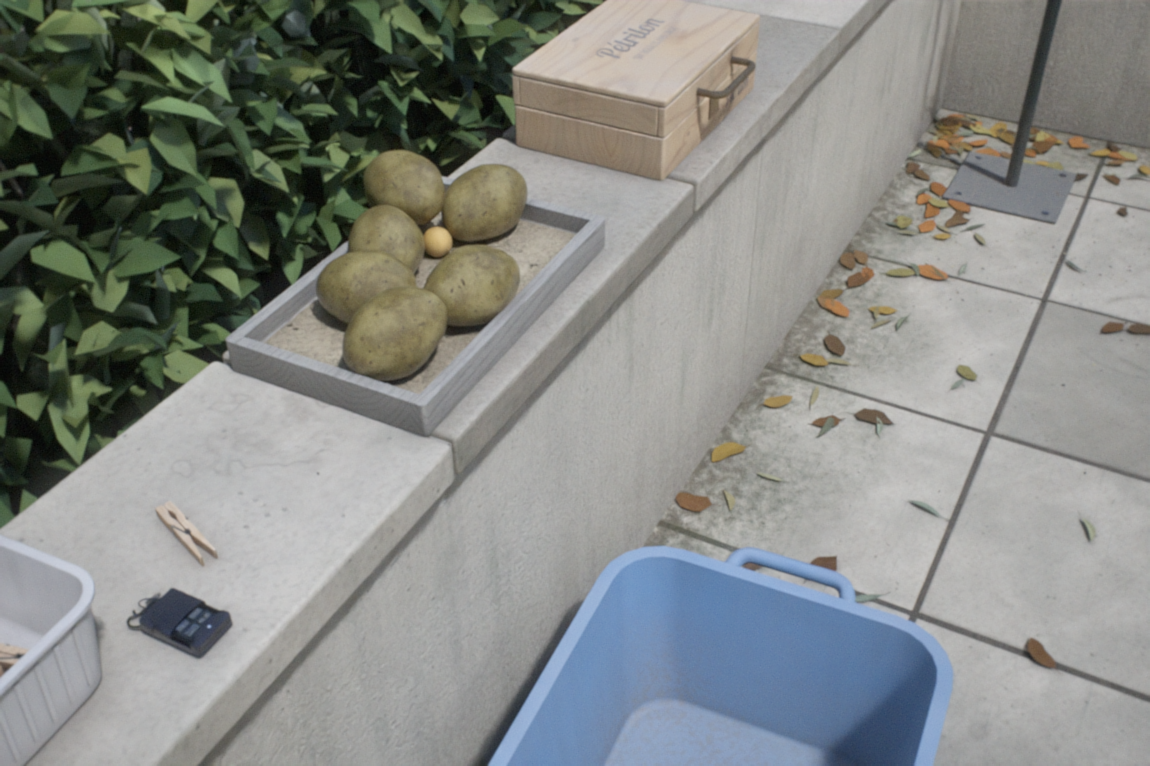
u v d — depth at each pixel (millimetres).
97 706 803
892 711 1310
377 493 962
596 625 1304
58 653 753
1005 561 1641
